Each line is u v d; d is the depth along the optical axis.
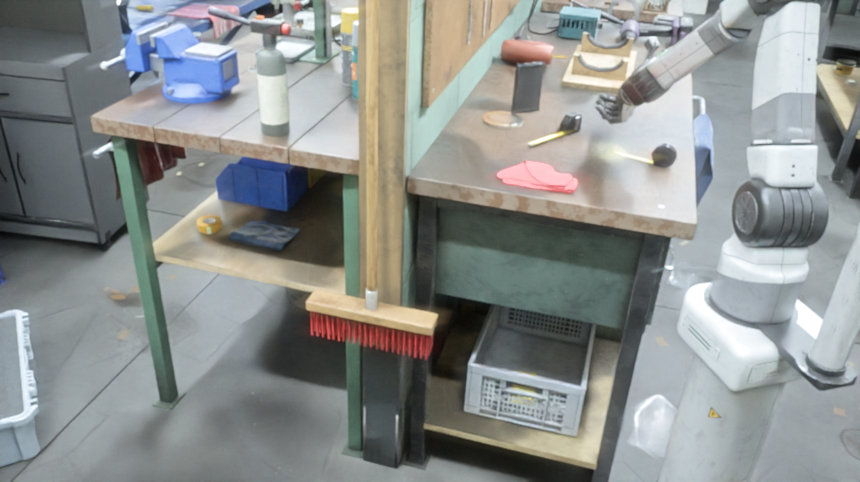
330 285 1.911
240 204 2.266
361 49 1.475
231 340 2.499
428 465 2.064
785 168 1.241
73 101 2.604
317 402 2.260
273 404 2.245
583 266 1.655
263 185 2.218
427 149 1.732
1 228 2.945
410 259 1.775
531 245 1.667
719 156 4.011
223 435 2.129
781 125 1.236
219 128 1.735
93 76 2.703
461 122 1.884
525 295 1.734
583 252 1.639
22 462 2.015
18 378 2.073
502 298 1.756
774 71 1.243
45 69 2.561
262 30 1.605
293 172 2.230
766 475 2.083
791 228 1.243
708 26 1.382
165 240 2.068
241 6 4.282
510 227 1.660
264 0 4.527
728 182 3.732
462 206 1.640
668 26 2.586
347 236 1.749
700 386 1.425
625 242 1.599
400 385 1.909
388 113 1.525
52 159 2.739
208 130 1.722
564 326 2.260
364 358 1.885
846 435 2.231
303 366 2.400
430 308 1.793
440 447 2.123
